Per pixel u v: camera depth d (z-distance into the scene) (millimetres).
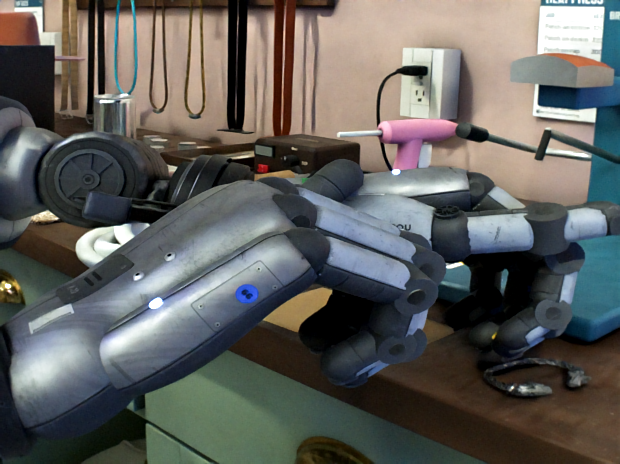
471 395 544
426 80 1232
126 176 590
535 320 544
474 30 1216
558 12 1105
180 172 605
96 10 1971
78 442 1557
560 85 738
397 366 593
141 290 387
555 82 742
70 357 362
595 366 589
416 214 542
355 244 421
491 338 598
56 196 594
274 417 709
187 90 1657
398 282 400
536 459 487
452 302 714
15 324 398
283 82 1527
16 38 1671
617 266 762
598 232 522
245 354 686
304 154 1211
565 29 1100
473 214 538
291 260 372
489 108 1212
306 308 715
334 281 388
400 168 1056
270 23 1535
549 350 621
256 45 1569
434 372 582
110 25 1933
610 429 491
